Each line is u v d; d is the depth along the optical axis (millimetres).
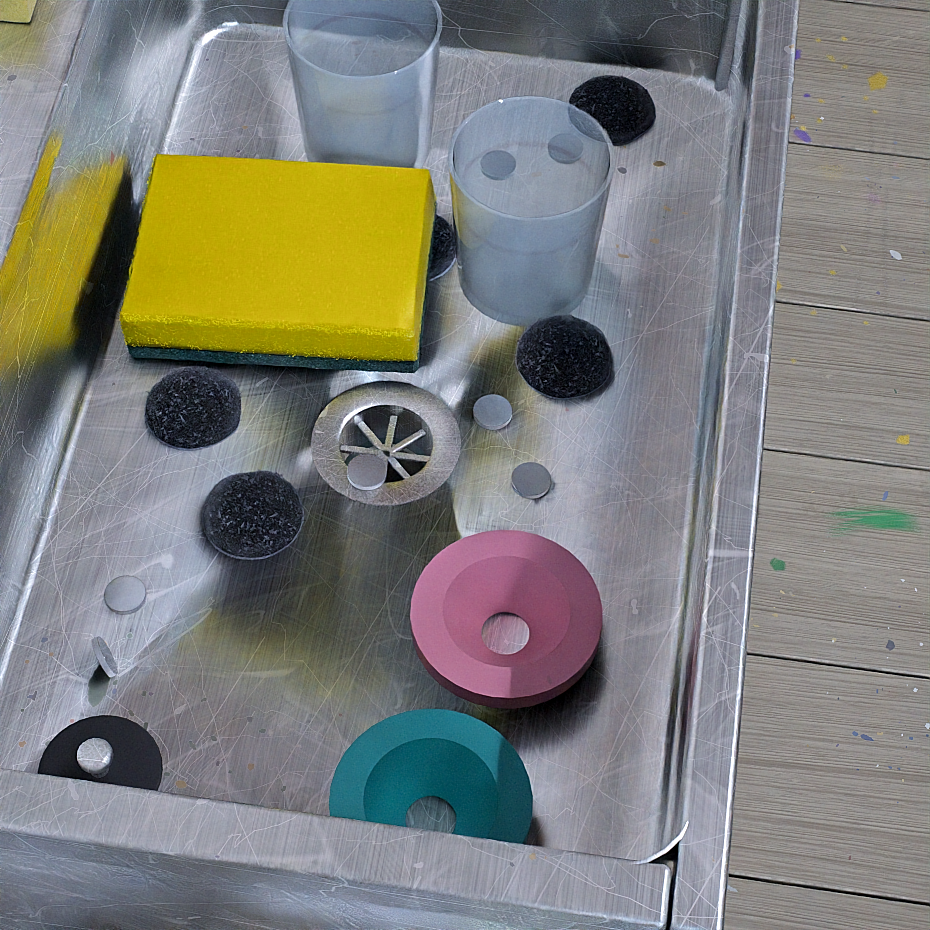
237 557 982
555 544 964
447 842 721
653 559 986
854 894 1616
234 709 938
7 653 951
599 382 1041
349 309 1017
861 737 1685
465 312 1068
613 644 959
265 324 1014
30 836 724
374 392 1037
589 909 708
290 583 975
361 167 1069
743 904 1603
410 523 995
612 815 911
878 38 2138
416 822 908
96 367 1044
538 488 1003
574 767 924
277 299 1021
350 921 801
